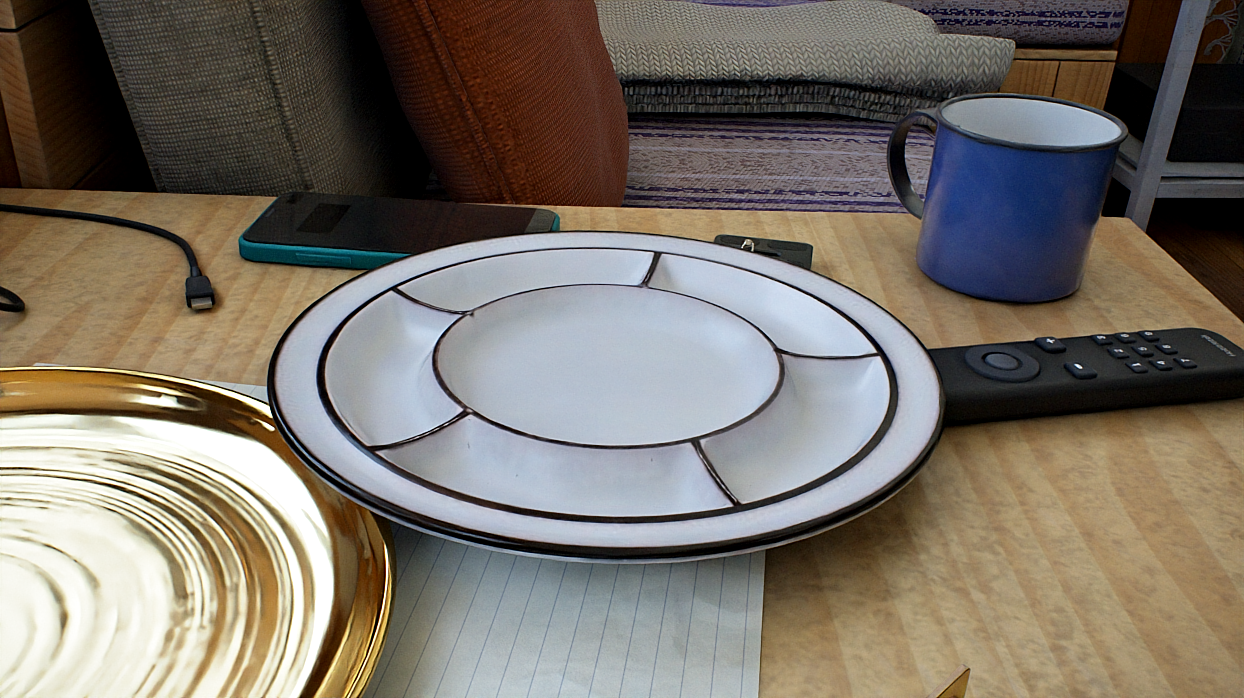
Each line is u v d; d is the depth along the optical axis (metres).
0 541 0.378
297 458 0.410
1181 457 0.450
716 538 0.350
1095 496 0.425
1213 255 2.183
